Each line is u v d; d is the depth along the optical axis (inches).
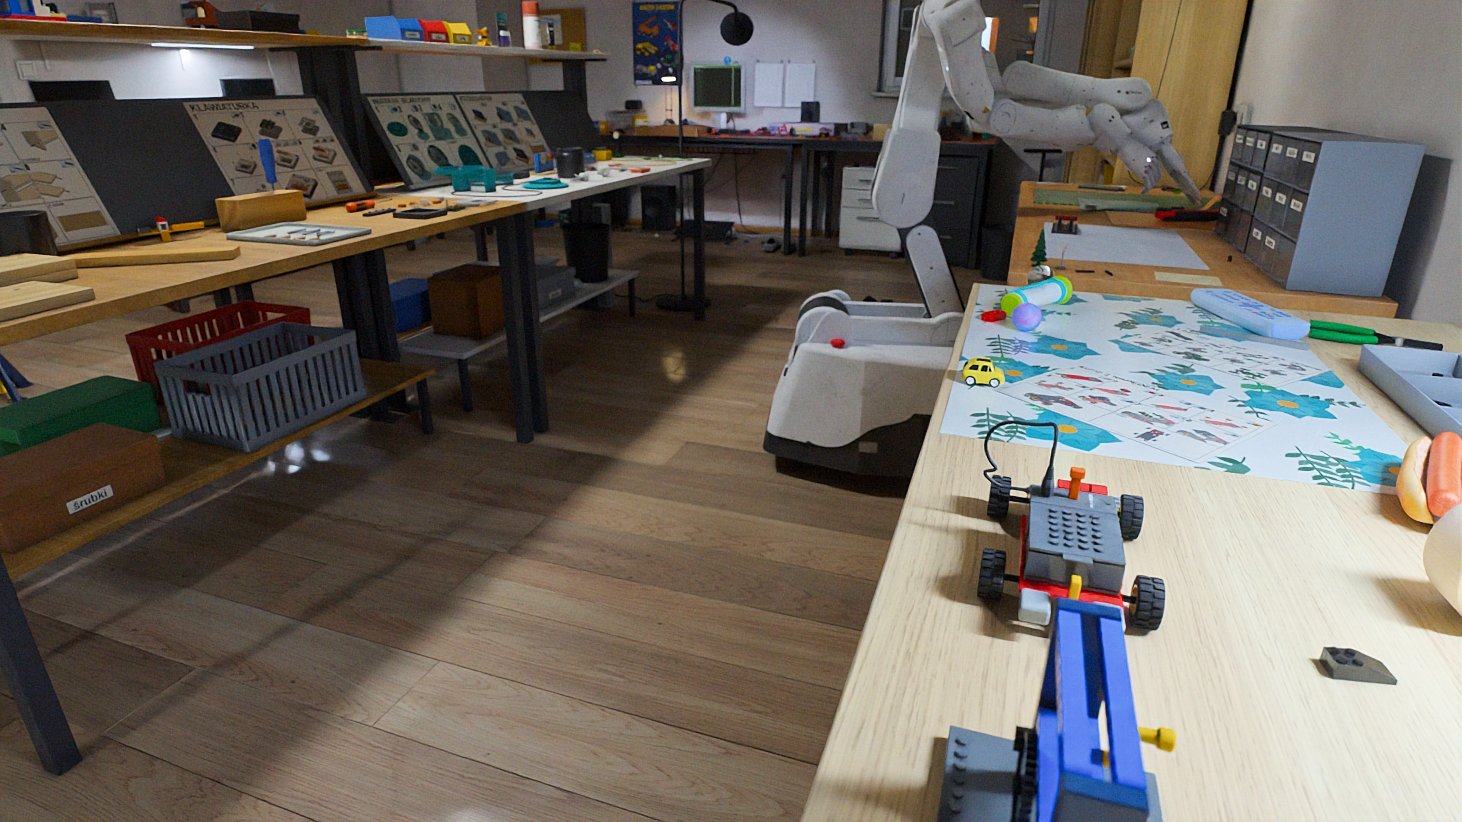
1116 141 82.34
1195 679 16.57
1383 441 27.70
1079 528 18.73
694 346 136.70
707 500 86.23
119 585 70.94
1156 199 93.09
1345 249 50.31
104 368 125.98
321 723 55.74
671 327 147.32
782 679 60.24
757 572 73.51
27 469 62.63
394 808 49.17
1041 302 43.09
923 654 17.36
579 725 55.82
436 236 235.65
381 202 87.18
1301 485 24.68
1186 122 102.93
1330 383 33.19
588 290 137.57
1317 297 50.63
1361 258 50.17
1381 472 25.44
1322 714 15.58
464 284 108.96
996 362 35.57
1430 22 51.06
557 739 54.60
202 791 50.10
